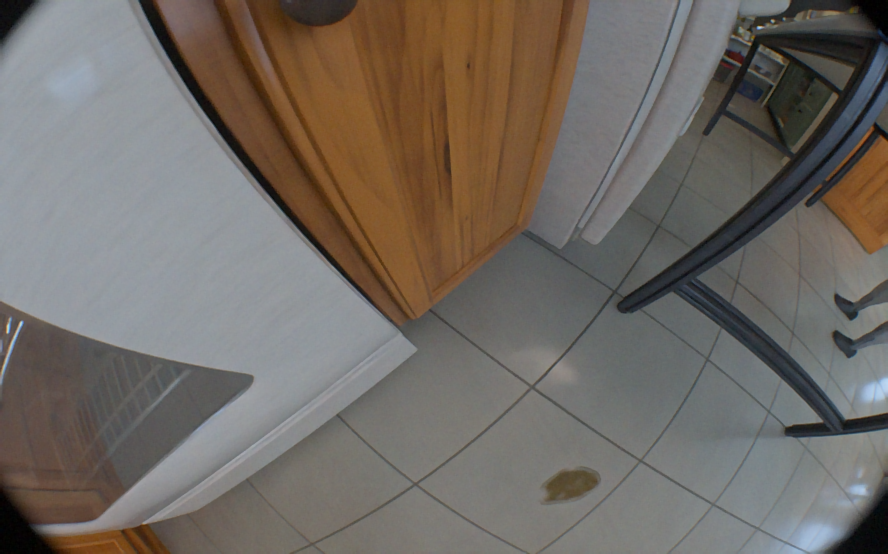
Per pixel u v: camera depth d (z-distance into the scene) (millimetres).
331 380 301
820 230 686
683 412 454
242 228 101
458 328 610
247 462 303
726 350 512
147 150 52
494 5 129
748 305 566
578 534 333
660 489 361
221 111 98
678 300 602
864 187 445
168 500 176
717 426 414
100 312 63
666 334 560
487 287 659
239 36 67
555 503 385
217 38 67
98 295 60
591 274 660
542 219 626
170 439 150
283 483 422
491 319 617
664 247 688
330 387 327
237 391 182
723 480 325
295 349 197
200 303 106
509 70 198
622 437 449
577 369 543
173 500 187
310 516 379
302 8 56
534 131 312
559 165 468
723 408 435
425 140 203
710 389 469
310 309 178
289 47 83
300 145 134
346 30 92
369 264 285
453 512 394
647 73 231
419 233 302
